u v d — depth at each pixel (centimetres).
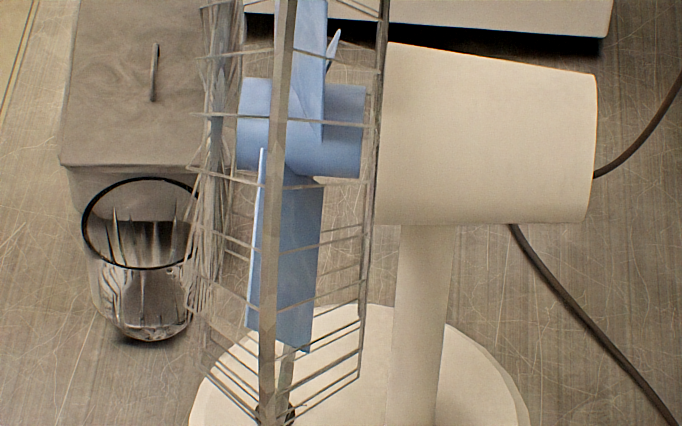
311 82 94.6
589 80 97.9
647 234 135.4
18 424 121.4
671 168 140.3
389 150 95.0
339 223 135.1
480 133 95.2
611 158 140.8
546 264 133.0
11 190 136.3
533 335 128.2
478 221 98.6
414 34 150.1
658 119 132.3
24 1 275.0
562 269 132.7
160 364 125.3
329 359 121.6
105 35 138.9
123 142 131.0
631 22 152.2
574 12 146.7
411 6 147.4
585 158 95.6
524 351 127.2
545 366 126.3
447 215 97.7
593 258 133.5
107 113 133.0
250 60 147.2
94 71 136.1
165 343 126.6
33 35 148.4
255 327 94.5
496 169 95.5
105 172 129.5
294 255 98.9
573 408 123.9
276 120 83.1
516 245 134.2
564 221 99.2
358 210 136.1
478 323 128.8
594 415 123.5
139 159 129.8
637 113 144.5
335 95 98.0
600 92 146.0
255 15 151.1
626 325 129.2
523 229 135.3
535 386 125.1
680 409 124.2
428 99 95.4
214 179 100.6
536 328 128.7
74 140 130.9
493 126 95.3
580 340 128.1
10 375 124.2
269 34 149.5
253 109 97.5
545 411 123.6
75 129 131.7
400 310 108.5
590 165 95.7
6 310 128.2
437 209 97.2
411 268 105.3
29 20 272.0
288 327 98.0
